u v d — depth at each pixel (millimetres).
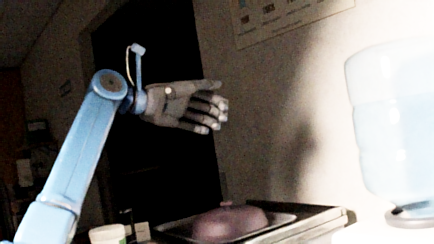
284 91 1530
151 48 6674
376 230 889
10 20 4077
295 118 1498
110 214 3512
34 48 5153
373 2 1173
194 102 1027
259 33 1604
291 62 1483
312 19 1375
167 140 7391
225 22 1777
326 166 1400
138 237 1342
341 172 1348
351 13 1243
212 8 1844
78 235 1178
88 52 3565
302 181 1503
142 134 4041
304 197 1502
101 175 3509
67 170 716
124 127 3951
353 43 1252
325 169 1405
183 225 1475
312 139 1441
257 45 1624
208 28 1887
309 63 1412
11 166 6031
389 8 1132
